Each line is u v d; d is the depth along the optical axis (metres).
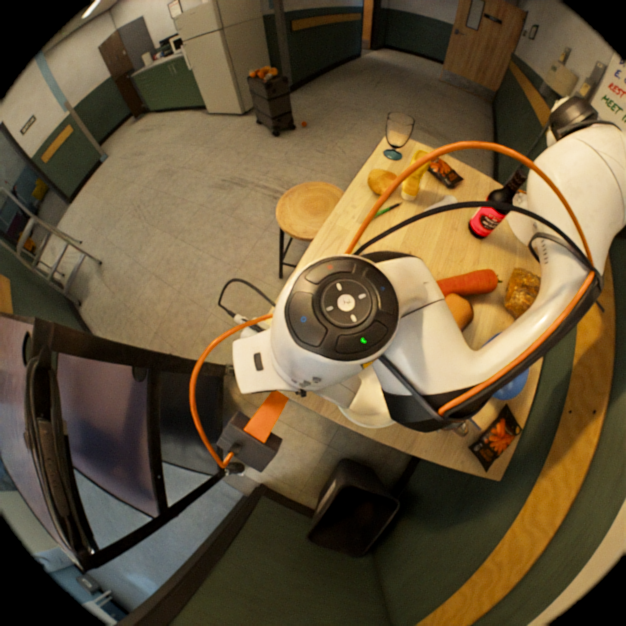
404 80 2.205
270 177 1.579
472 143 0.102
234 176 1.601
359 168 1.591
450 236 0.570
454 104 2.032
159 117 2.145
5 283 0.458
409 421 0.186
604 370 0.262
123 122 2.306
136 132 2.092
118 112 2.062
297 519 0.830
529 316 0.156
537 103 0.757
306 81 2.083
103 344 0.369
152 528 0.345
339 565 0.565
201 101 1.862
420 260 0.223
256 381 0.253
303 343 0.140
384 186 0.563
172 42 1.053
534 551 0.155
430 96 2.060
